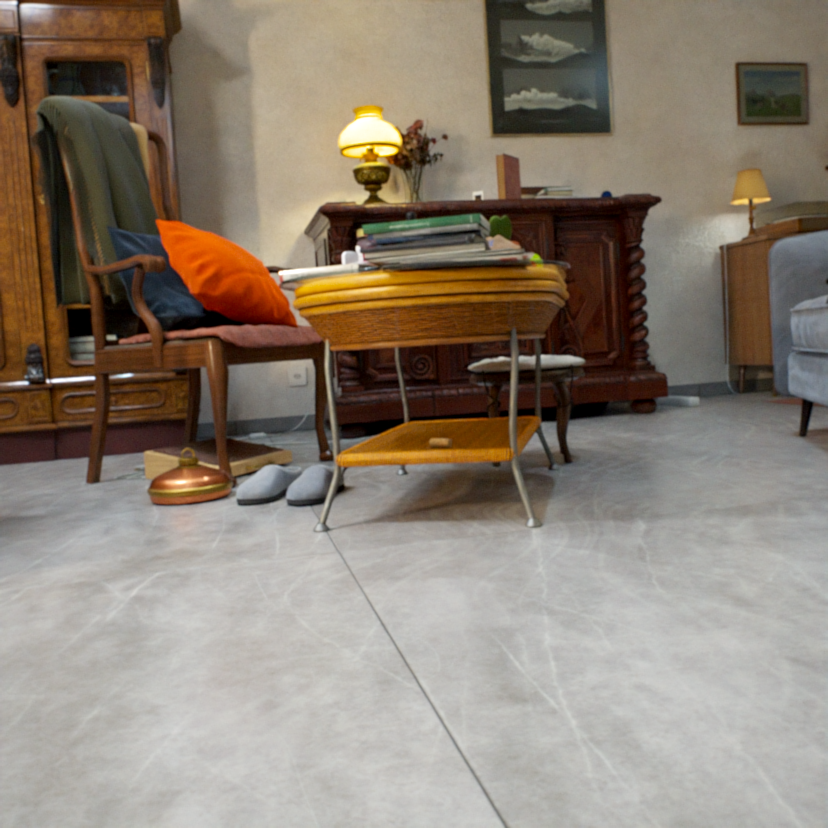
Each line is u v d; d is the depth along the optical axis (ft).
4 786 2.566
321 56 13.658
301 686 3.189
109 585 4.835
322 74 13.672
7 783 2.584
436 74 14.076
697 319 15.278
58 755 2.749
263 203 13.548
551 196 12.959
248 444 9.681
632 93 14.842
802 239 9.125
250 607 4.236
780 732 2.591
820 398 7.761
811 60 15.579
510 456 5.738
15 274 11.380
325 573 4.793
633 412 13.195
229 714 2.980
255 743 2.744
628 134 14.855
